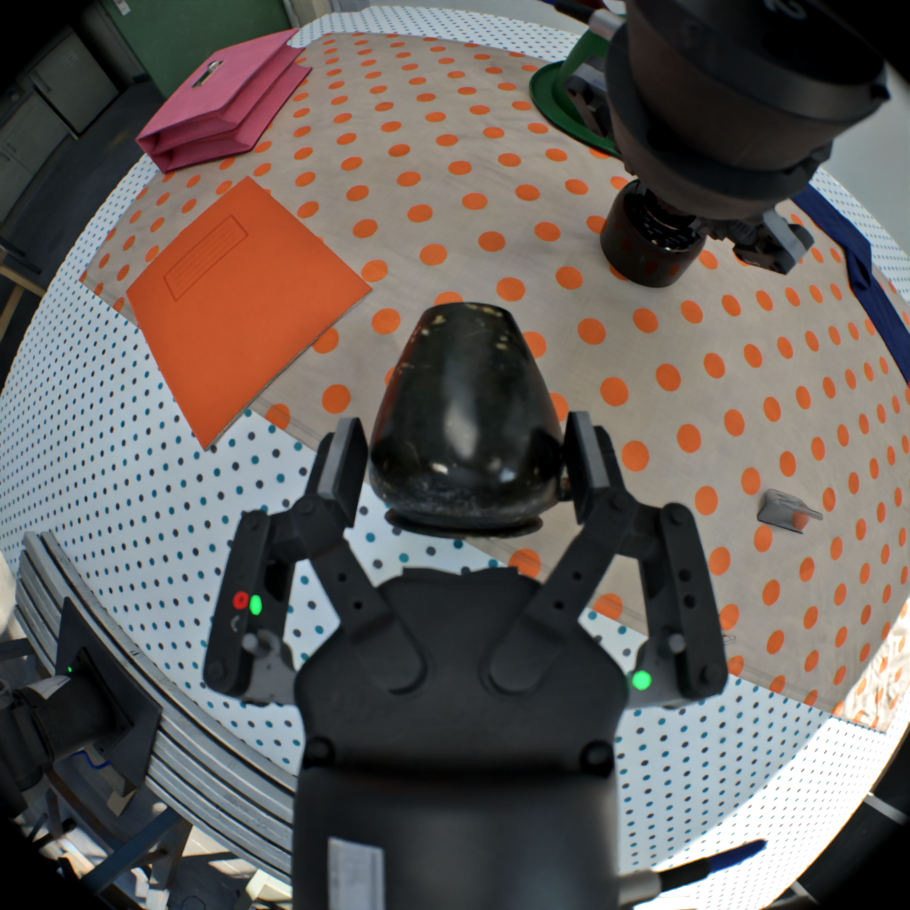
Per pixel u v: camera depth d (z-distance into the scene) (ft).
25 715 0.339
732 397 0.850
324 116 1.049
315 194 0.980
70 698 0.504
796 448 0.824
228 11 2.576
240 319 0.911
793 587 0.769
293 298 0.914
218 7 2.375
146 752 0.612
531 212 0.941
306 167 1.004
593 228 0.929
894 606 0.718
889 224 0.898
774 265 0.415
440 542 0.831
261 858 0.590
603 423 0.852
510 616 0.302
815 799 0.614
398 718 0.249
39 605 0.696
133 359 0.933
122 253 1.007
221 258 0.949
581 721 0.238
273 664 0.294
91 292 0.995
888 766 1.725
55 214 4.498
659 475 0.830
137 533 0.854
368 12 1.244
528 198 0.949
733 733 0.718
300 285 0.919
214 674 0.258
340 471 0.417
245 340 0.901
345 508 0.426
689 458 0.833
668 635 0.294
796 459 0.819
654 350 0.873
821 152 0.185
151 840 1.466
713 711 0.736
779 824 0.615
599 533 0.345
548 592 0.295
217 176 1.029
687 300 0.891
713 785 0.690
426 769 0.214
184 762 0.629
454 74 1.067
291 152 1.022
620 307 0.892
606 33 0.227
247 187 0.994
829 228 0.925
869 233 0.942
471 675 0.271
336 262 0.925
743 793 0.671
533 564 0.814
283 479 0.862
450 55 1.098
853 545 0.770
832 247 0.920
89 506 0.871
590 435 0.433
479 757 0.225
